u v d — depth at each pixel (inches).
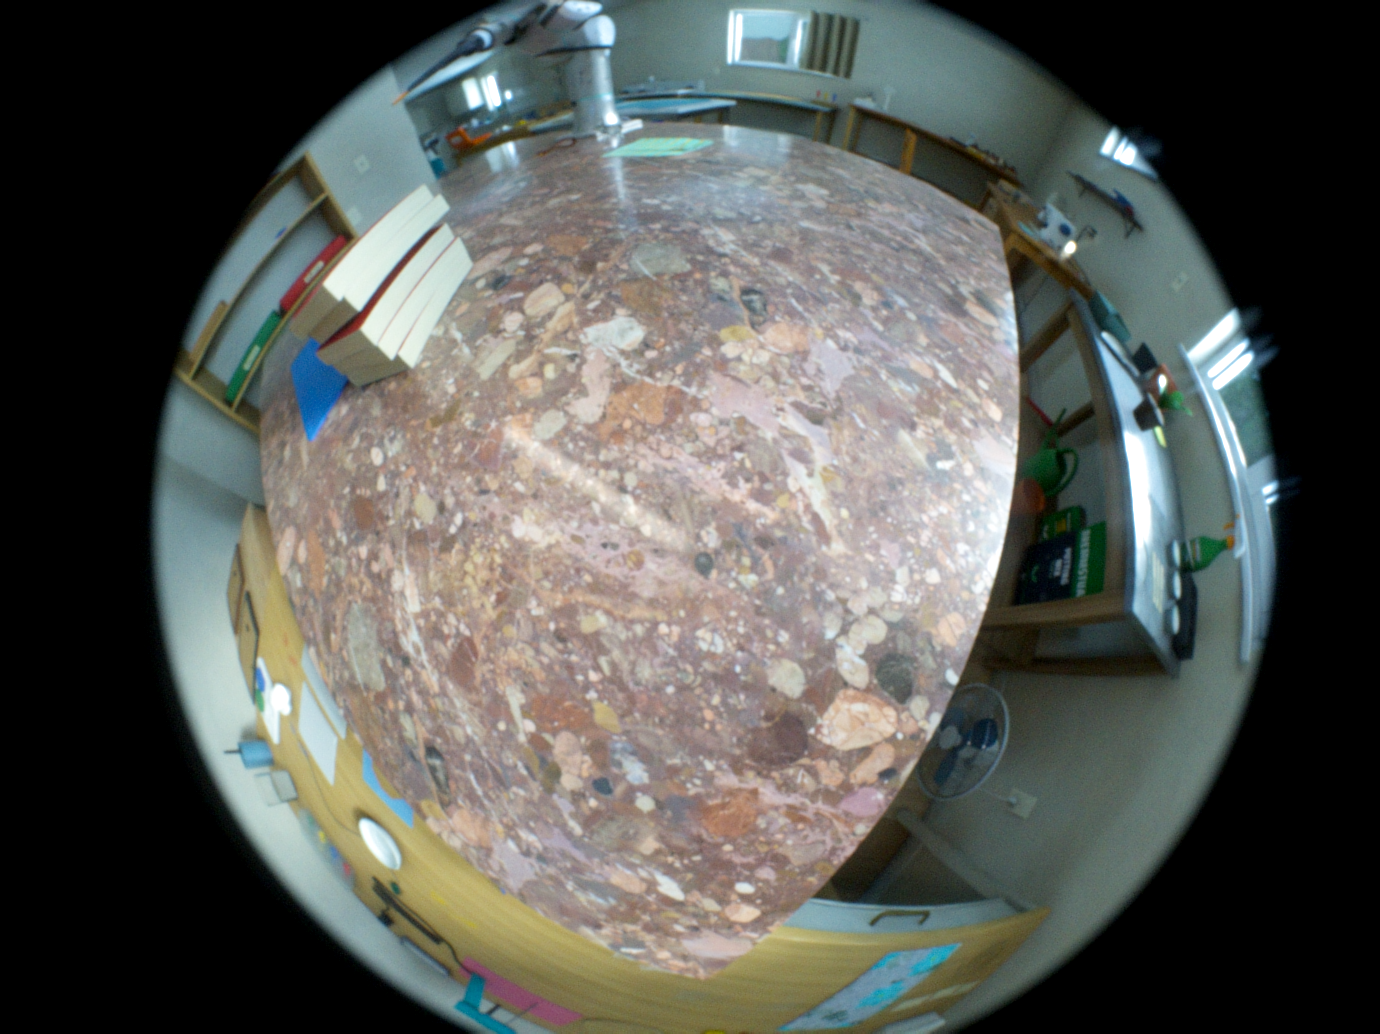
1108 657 17.11
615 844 5.56
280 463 8.28
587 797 5.92
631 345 9.13
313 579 6.86
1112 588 12.41
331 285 4.13
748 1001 5.23
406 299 7.82
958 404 8.92
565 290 10.01
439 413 8.58
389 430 8.47
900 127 59.05
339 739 8.69
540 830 5.52
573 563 7.42
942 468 8.25
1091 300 17.95
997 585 31.18
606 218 11.73
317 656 6.10
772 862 5.48
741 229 11.26
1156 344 14.50
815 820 5.83
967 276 11.51
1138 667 12.53
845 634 7.08
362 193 18.50
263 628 9.52
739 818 5.88
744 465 8.11
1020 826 16.76
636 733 6.44
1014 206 35.25
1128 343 21.13
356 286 5.20
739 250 10.70
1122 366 16.17
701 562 7.48
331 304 4.66
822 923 9.45
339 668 6.13
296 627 10.15
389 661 6.45
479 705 6.38
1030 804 17.69
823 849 5.56
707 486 7.95
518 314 9.72
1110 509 14.45
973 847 20.27
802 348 9.20
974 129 40.74
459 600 7.07
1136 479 11.96
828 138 79.58
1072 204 26.61
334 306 5.01
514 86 55.61
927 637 7.04
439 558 7.34
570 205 12.53
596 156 15.94
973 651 38.63
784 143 17.24
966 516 7.89
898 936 7.02
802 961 6.60
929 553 7.60
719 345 9.15
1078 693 20.73
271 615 9.98
